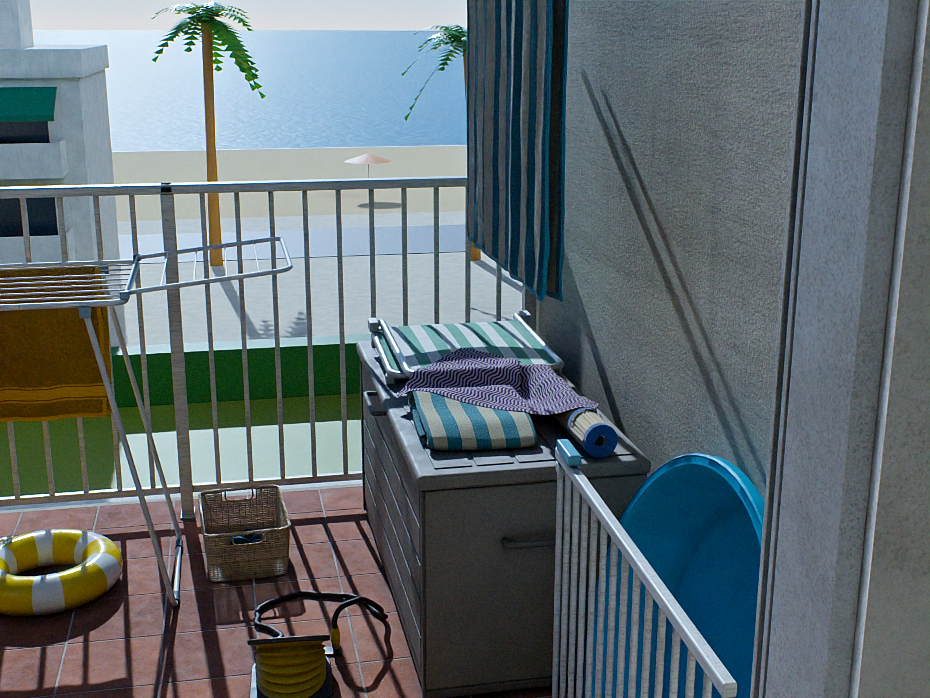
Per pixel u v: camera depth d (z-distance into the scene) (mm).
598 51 3202
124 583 3439
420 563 2735
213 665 2997
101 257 3647
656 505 2524
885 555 1198
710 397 2576
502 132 2881
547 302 3848
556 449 2358
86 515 3917
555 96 2527
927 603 1225
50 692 2875
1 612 3217
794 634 1308
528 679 2852
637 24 2897
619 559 2614
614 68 3081
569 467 2261
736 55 2357
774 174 2222
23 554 3453
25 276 3311
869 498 1194
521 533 2741
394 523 3172
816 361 1226
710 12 2469
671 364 2794
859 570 1215
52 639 3123
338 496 4080
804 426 1259
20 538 3484
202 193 3659
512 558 2753
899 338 1135
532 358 3295
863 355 1149
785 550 1318
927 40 1060
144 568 3534
